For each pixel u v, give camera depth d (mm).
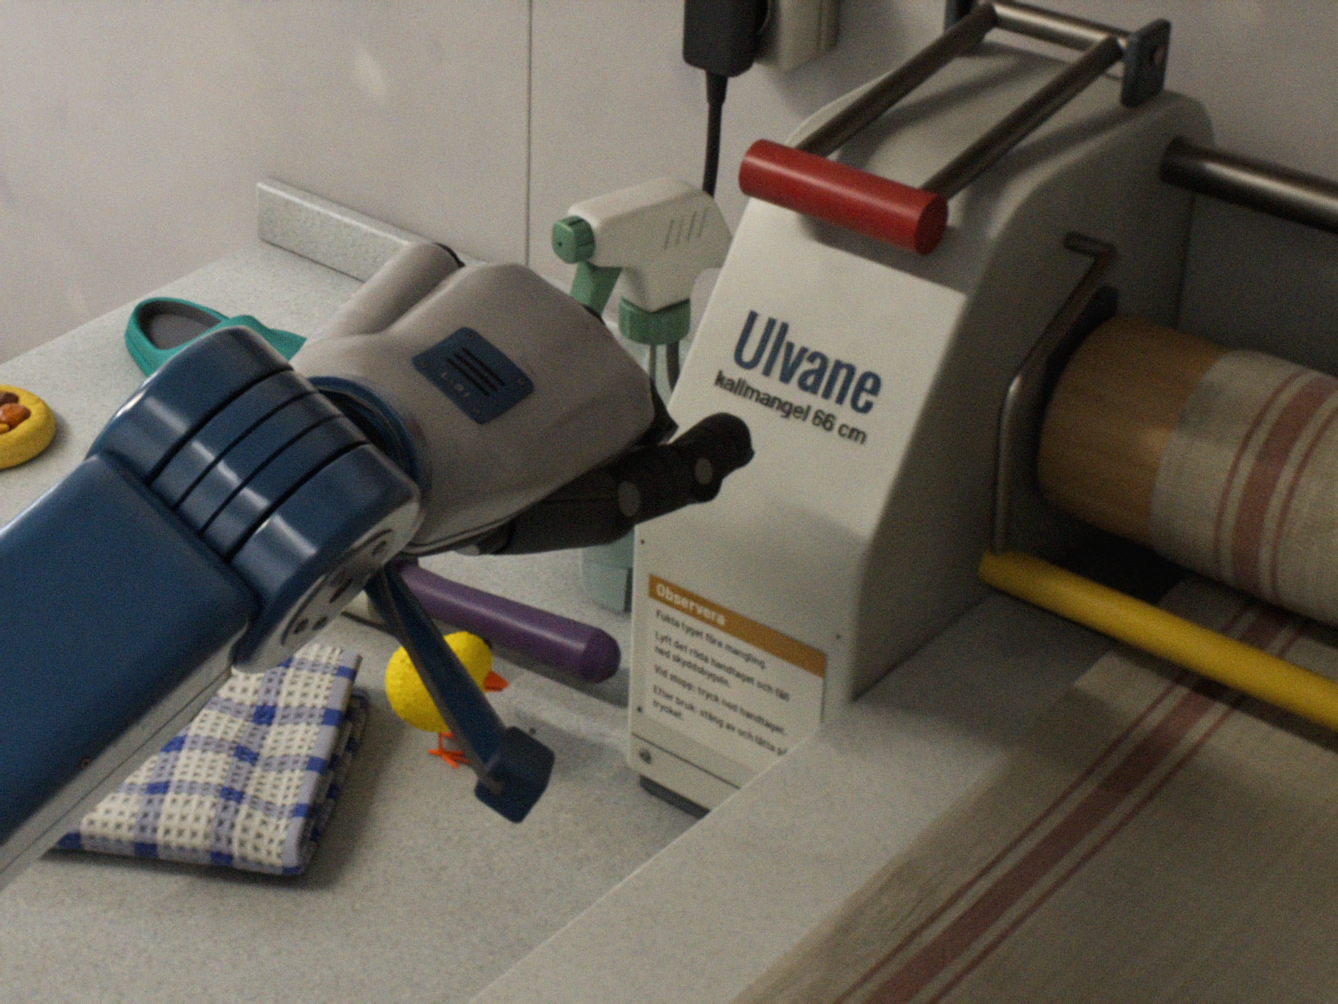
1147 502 1120
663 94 1490
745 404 1146
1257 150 1248
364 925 1168
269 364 827
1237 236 1211
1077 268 1158
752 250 1159
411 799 1243
